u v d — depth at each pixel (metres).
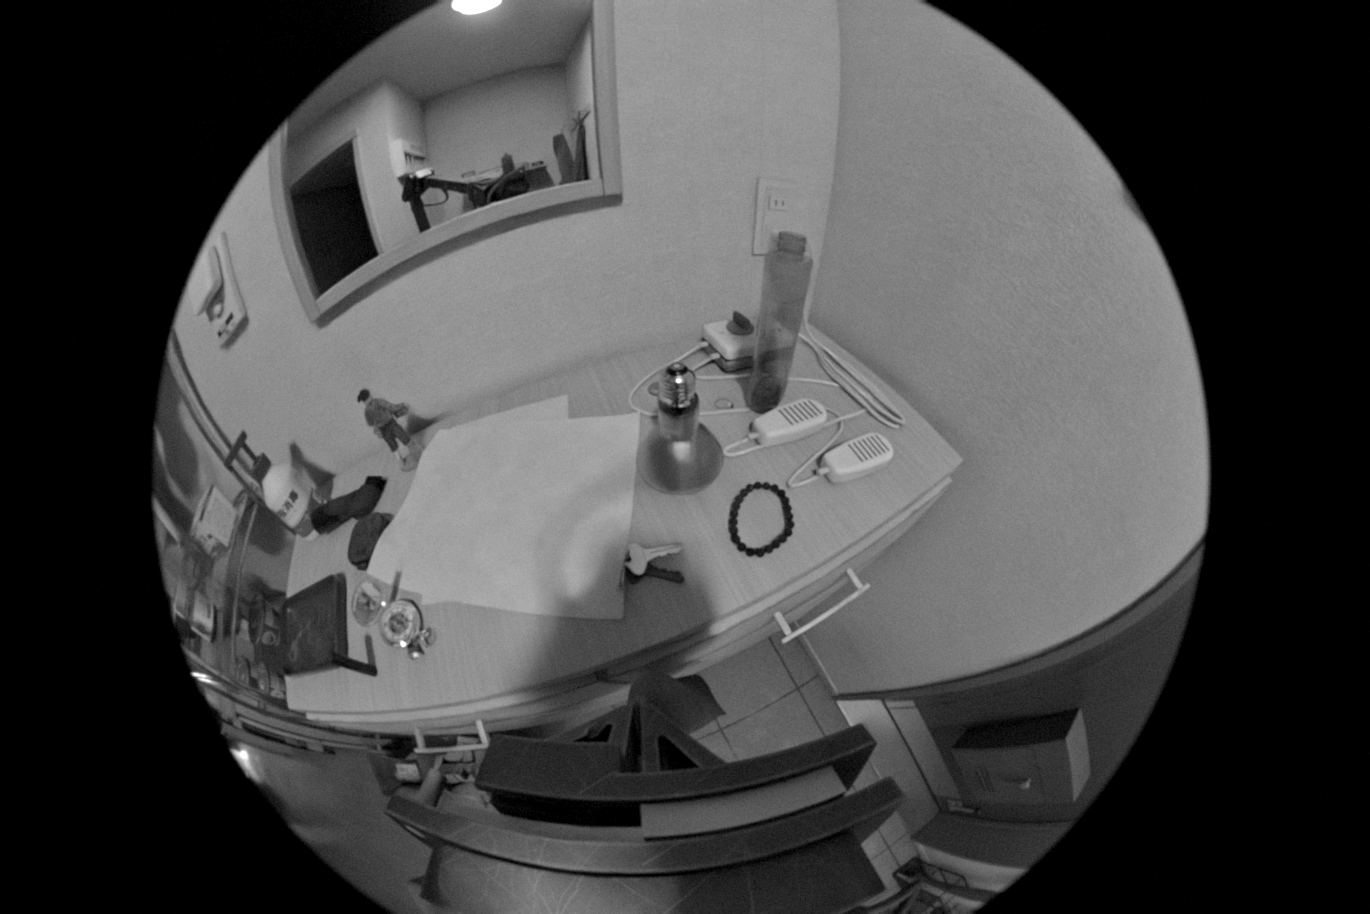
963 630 0.364
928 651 0.450
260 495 0.200
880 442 0.297
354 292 0.195
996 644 0.293
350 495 0.267
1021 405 0.224
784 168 0.296
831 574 0.283
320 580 0.195
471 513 0.278
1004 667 0.268
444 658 0.191
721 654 0.525
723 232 0.355
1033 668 0.207
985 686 0.410
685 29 0.104
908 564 0.481
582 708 0.479
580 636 0.214
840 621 0.750
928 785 0.546
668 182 0.279
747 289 0.441
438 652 0.193
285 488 0.187
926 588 0.445
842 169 0.294
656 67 0.150
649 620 0.223
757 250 0.388
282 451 0.229
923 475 0.297
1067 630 0.164
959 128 0.105
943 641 0.411
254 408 0.157
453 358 0.330
